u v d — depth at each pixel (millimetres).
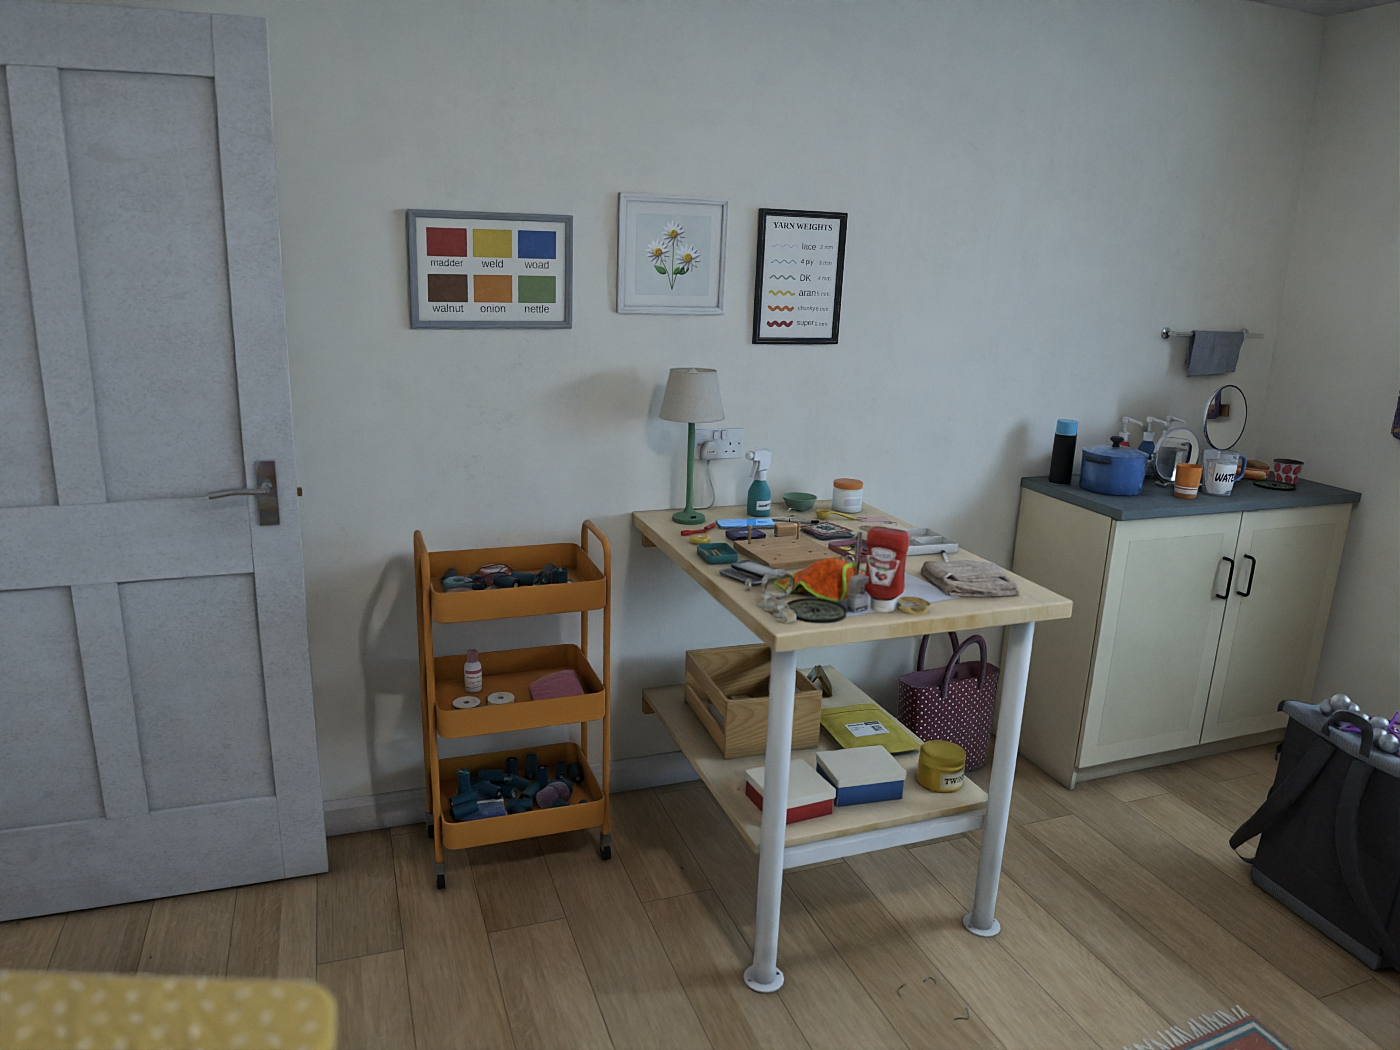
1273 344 3335
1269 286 3262
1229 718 3091
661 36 2380
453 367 2415
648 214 2468
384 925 2258
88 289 1948
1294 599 3054
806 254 2644
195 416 2079
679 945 2228
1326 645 3219
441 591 2392
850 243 2694
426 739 2532
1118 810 2839
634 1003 2045
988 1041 1963
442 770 2628
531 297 2427
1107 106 2863
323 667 2495
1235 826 2764
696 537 2382
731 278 2602
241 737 2288
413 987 2067
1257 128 3076
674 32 2388
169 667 2192
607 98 2375
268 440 2129
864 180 2660
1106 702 2876
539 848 2582
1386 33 2882
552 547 2573
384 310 2326
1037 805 2858
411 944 2199
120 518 2066
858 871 2524
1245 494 2933
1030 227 2878
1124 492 2851
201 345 2048
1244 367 3315
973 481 3042
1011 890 2458
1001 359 2962
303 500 2374
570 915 2319
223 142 1953
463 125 2279
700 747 2491
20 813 2158
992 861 2248
